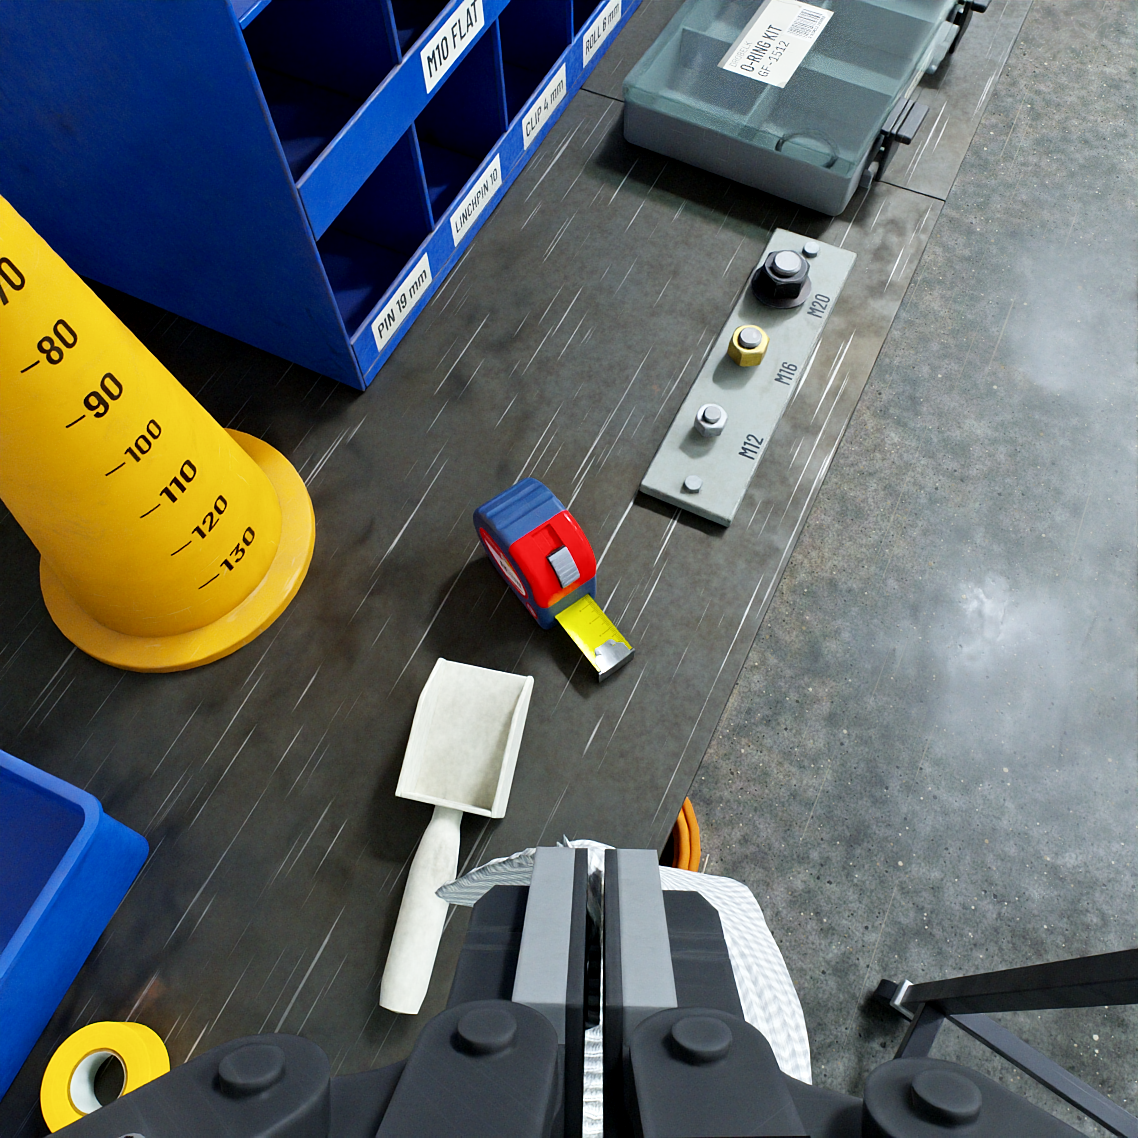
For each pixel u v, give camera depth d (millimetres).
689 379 669
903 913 1392
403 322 685
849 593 1623
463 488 635
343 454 651
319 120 591
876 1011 1335
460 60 615
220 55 449
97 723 570
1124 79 2171
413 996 477
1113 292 1896
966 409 1783
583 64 793
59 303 411
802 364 658
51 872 528
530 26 766
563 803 539
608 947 97
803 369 661
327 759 555
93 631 585
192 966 507
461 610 595
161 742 563
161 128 520
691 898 116
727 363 660
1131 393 1786
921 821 1449
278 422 664
